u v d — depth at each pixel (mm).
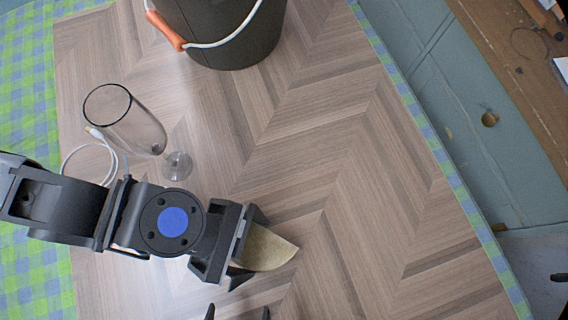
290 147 492
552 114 490
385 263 428
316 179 473
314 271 425
